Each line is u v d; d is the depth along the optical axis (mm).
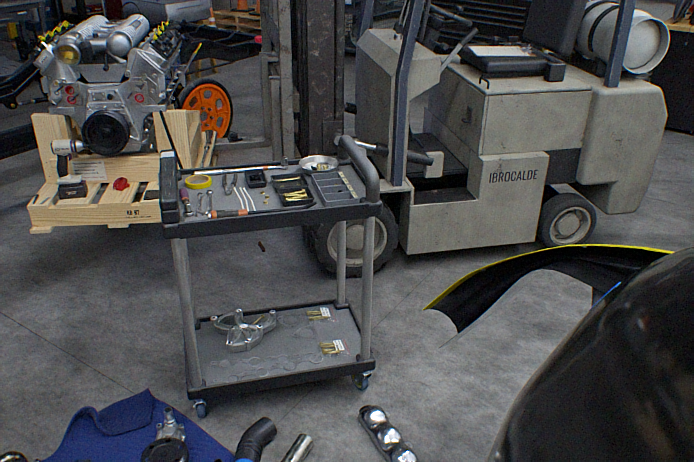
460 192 3264
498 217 3281
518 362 2689
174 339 2812
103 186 2956
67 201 2766
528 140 3172
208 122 4773
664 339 929
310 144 3038
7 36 8849
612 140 3201
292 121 2803
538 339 2831
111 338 2813
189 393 2266
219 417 2393
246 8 8534
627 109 3131
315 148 3053
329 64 2870
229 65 7346
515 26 5553
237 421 2376
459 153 3393
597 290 1471
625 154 3259
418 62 2882
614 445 928
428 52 2988
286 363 2424
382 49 3150
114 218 2794
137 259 3425
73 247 3536
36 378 2574
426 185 3942
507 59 3156
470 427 2357
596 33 3246
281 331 2603
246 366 2407
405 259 3448
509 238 3361
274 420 2382
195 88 4541
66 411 2411
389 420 2387
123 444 2262
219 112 4827
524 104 3070
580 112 3157
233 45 5060
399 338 2831
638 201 3427
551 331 2883
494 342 2810
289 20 2592
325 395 2504
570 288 3202
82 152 3293
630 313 1060
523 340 2824
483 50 3304
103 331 2858
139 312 2991
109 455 2216
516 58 3171
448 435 2321
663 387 876
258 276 3283
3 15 6046
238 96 6212
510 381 2583
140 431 2318
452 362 2687
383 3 8043
